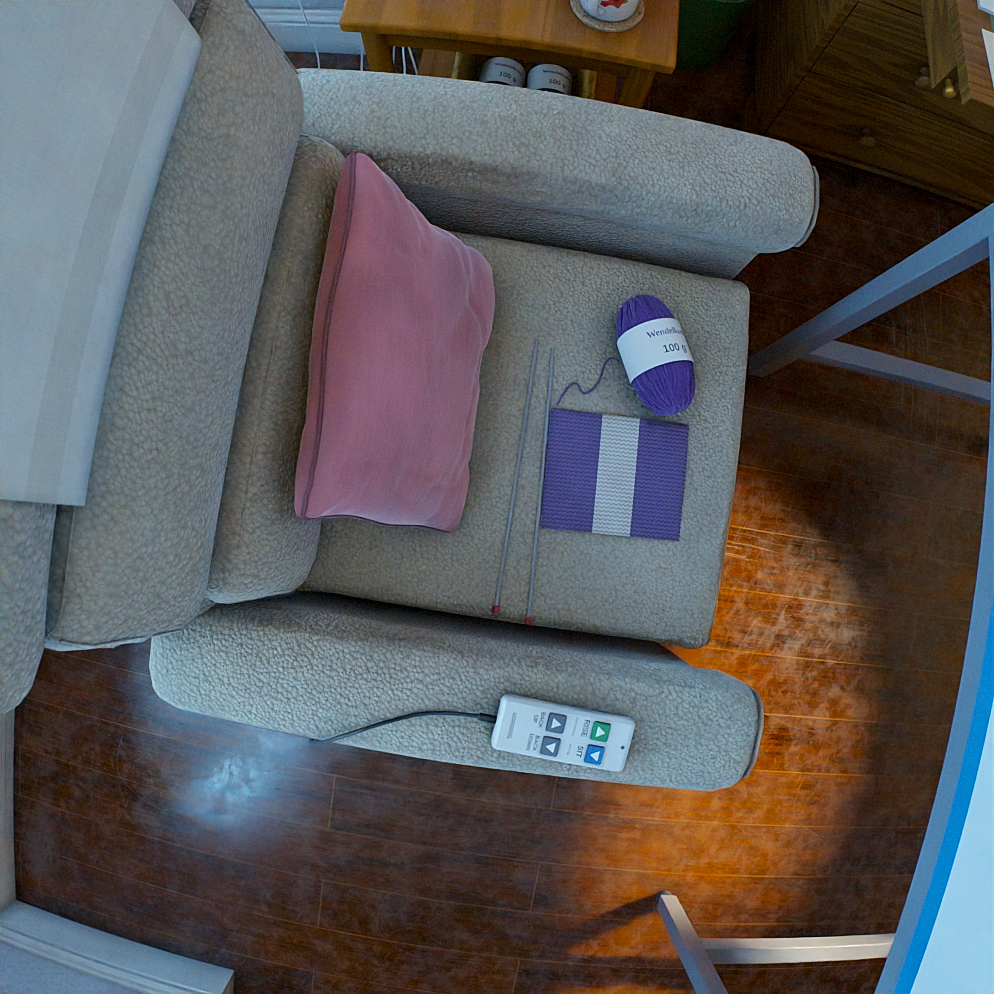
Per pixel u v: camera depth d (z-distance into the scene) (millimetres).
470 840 1242
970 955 410
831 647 1257
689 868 1240
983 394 1058
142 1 293
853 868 1239
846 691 1254
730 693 655
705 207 680
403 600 793
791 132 1163
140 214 347
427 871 1239
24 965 1049
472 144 666
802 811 1244
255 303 535
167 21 317
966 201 1191
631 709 645
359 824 1242
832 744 1250
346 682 639
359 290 569
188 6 342
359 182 558
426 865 1239
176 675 639
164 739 1246
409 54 1302
